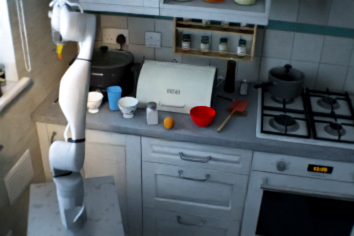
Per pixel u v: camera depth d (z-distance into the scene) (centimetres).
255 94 218.4
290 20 210.2
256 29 209.1
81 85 133.4
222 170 192.2
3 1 163.5
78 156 135.2
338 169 180.2
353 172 179.5
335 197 180.4
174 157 193.9
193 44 226.5
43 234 146.2
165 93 198.2
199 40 224.7
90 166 206.0
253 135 185.2
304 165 182.4
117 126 189.3
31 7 184.1
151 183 203.9
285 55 219.8
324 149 177.2
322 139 180.9
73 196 142.5
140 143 193.3
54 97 209.7
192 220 211.1
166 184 202.6
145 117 195.7
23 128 190.8
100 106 203.3
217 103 209.0
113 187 169.5
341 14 203.7
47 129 199.5
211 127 189.9
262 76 228.1
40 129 200.3
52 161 135.1
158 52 232.6
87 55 134.1
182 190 202.6
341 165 178.9
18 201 193.1
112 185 170.5
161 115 197.7
